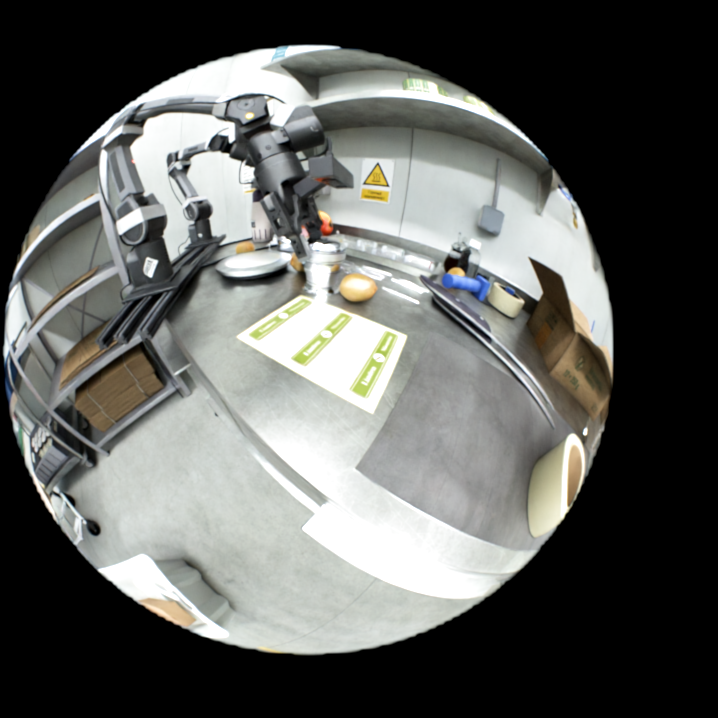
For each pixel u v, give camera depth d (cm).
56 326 49.0
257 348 20.2
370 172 49.4
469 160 25.6
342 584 41.0
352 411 15.0
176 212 87.3
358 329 23.2
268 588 38.7
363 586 39.0
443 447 11.8
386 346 20.7
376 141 39.8
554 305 17.8
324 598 35.3
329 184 20.4
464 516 7.4
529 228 24.3
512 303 28.5
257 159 18.4
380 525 8.5
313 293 29.9
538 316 24.4
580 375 10.2
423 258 51.8
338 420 14.4
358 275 26.0
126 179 14.3
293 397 15.9
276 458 14.6
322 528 13.3
